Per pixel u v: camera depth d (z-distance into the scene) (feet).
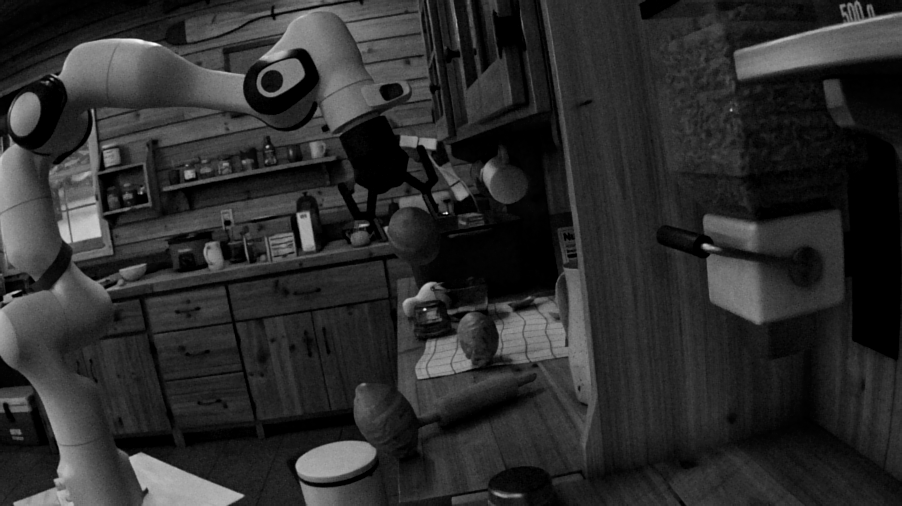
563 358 3.935
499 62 2.560
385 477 9.181
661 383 2.427
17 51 11.526
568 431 2.915
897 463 1.809
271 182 12.508
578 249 2.365
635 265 2.357
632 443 2.449
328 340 10.939
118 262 12.358
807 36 0.937
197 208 12.455
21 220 2.879
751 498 2.046
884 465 1.905
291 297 10.794
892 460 1.849
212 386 10.869
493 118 3.421
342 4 12.175
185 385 10.825
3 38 11.348
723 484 2.191
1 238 11.997
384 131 3.136
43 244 2.959
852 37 0.809
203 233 11.433
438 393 3.665
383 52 12.372
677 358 2.419
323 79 3.061
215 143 12.310
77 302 3.114
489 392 3.274
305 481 6.395
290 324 10.850
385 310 10.956
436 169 12.754
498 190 4.564
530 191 7.325
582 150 2.286
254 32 12.093
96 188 12.117
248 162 11.969
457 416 3.158
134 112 12.064
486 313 5.308
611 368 2.400
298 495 8.878
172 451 10.870
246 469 9.906
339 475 6.285
